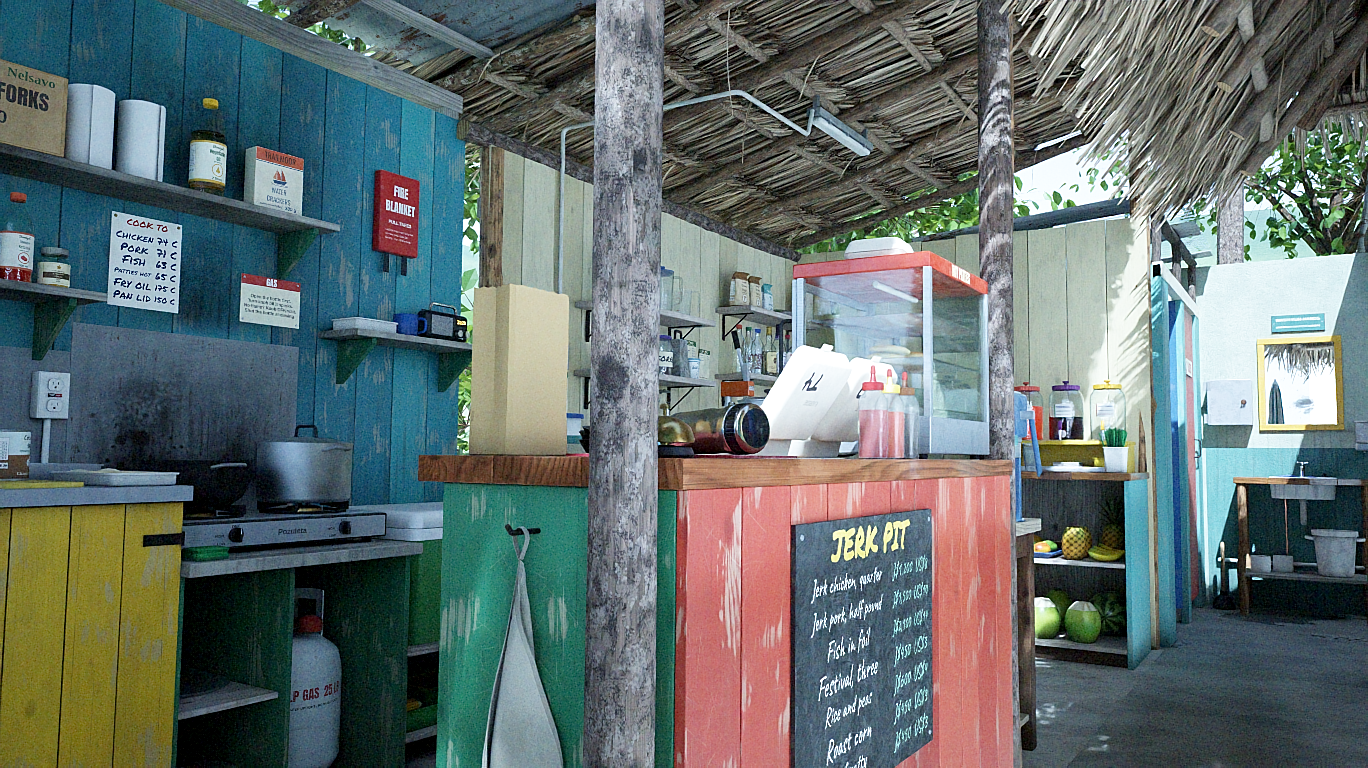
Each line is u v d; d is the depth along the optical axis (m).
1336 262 6.417
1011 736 2.502
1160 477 5.165
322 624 2.804
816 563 1.549
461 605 1.455
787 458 1.562
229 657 2.663
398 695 2.850
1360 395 6.300
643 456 1.190
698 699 1.264
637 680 1.167
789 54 3.964
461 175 3.876
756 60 4.134
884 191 5.824
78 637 2.093
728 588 1.336
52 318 2.513
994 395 2.625
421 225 3.693
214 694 2.505
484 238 3.919
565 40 3.562
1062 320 5.352
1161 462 5.167
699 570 1.275
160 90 2.868
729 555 1.340
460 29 3.601
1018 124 5.261
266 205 3.006
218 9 3.052
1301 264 6.520
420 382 3.667
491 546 1.431
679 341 4.788
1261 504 6.550
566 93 3.795
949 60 4.610
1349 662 4.763
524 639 1.326
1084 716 3.705
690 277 5.172
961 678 2.175
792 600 1.488
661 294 4.937
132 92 2.800
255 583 2.624
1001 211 2.653
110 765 2.140
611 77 1.218
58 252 2.505
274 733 2.541
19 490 1.986
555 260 4.256
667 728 1.251
